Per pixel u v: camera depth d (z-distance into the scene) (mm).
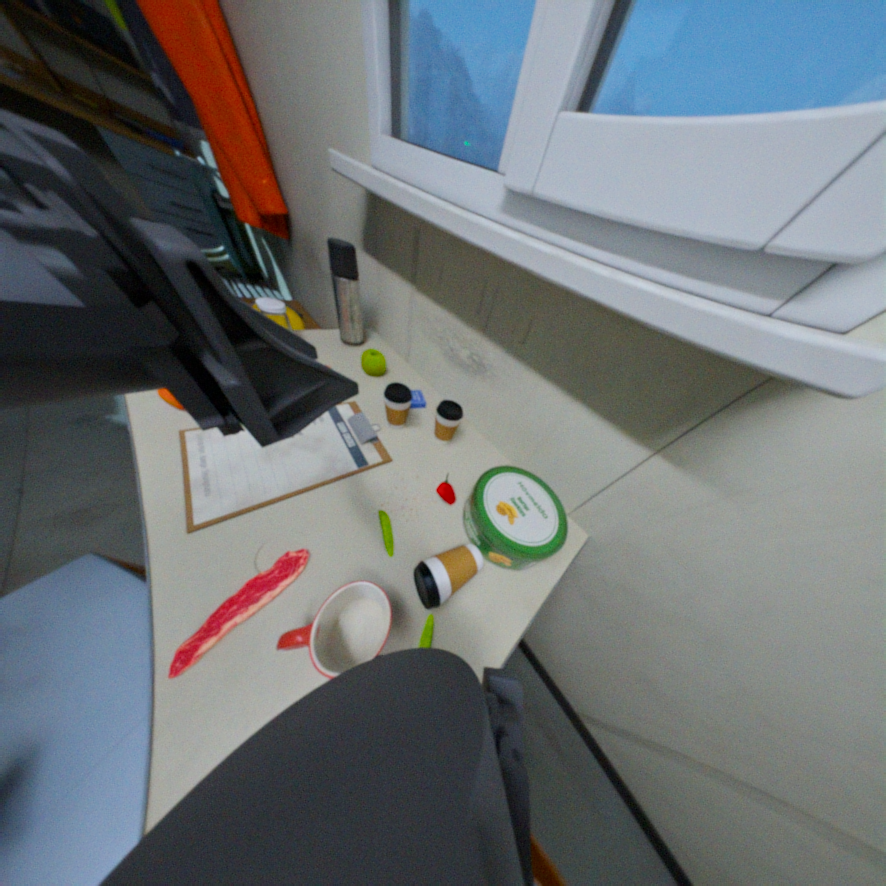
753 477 300
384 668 61
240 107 889
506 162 371
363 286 843
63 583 339
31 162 91
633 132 262
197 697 254
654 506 390
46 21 1770
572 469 477
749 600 351
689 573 391
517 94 339
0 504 901
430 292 600
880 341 227
